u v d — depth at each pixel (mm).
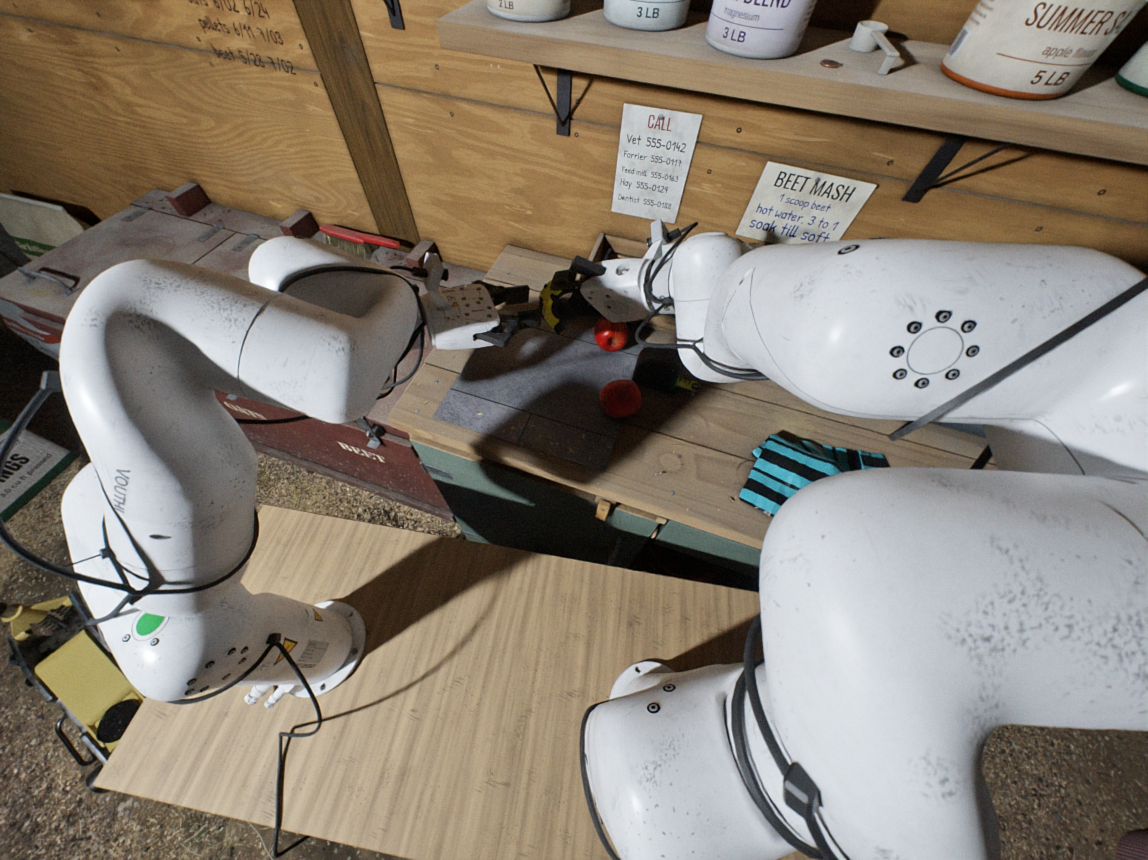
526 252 1096
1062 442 173
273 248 352
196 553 294
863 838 123
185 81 1045
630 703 260
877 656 110
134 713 1156
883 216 780
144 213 1337
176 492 261
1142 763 1248
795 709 131
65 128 1331
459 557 686
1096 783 1218
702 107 737
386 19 790
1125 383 155
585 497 785
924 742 105
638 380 838
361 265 375
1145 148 449
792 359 190
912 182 729
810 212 811
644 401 833
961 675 106
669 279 504
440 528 1577
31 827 1094
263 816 505
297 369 276
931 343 158
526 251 1099
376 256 1253
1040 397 167
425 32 786
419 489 1349
